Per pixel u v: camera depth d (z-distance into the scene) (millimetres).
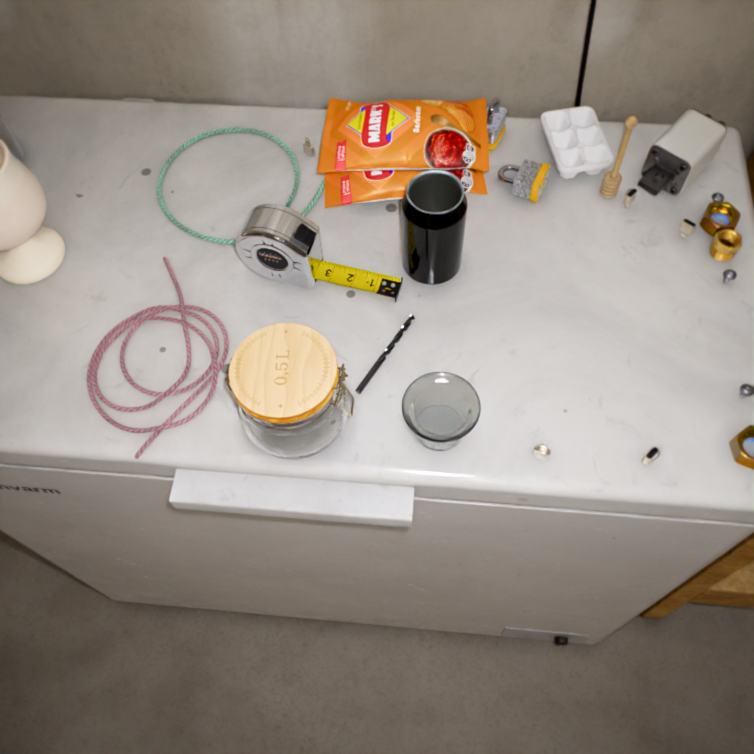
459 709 1405
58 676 1455
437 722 1396
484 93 1057
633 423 740
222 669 1452
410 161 801
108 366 789
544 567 963
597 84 1026
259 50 1029
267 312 815
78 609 1514
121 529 995
